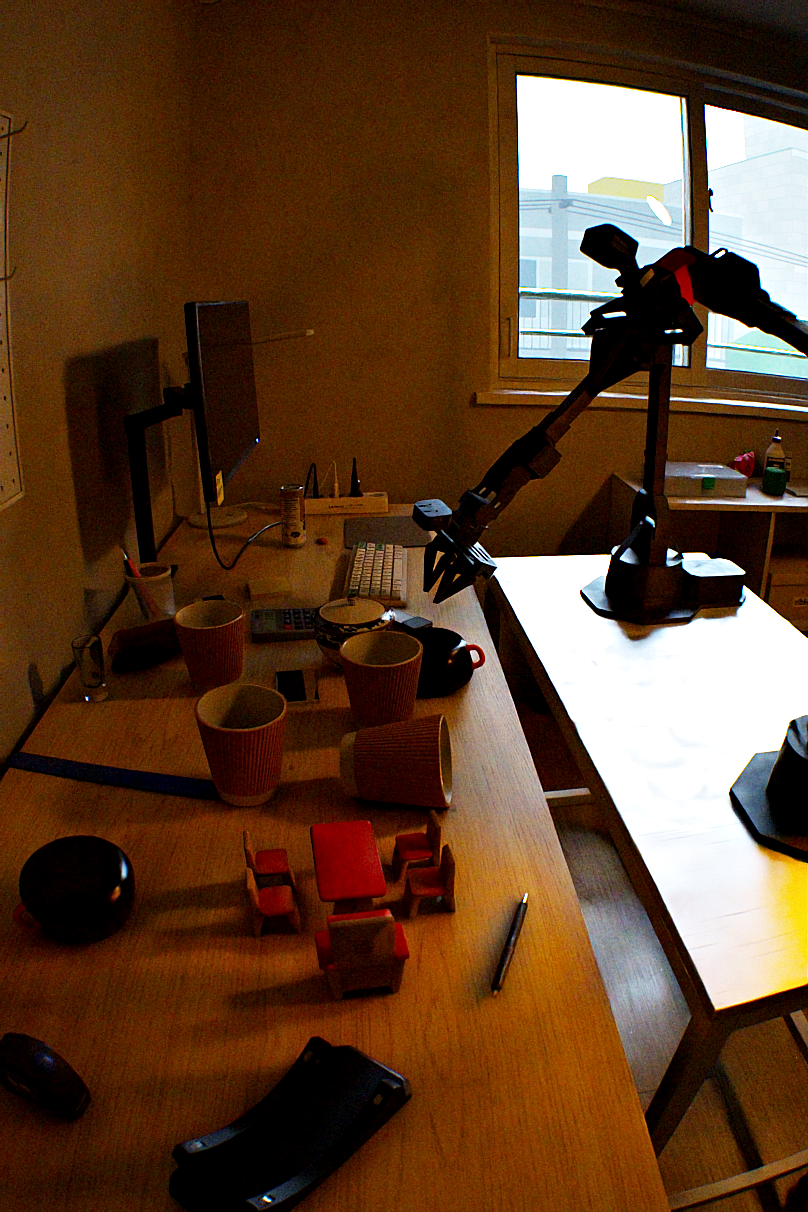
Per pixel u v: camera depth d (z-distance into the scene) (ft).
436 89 5.839
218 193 6.123
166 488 5.977
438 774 2.542
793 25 5.045
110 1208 1.165
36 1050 1.383
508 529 7.525
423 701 3.439
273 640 3.999
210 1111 1.492
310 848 2.498
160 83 4.728
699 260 2.370
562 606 4.117
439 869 2.236
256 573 4.975
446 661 3.424
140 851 2.433
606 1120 1.464
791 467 7.403
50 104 2.940
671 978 4.520
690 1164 3.095
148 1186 1.249
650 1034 4.084
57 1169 1.236
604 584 4.338
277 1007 1.843
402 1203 1.271
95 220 3.906
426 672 3.419
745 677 3.316
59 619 3.738
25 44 2.473
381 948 1.813
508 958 1.977
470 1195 1.288
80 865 2.052
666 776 2.637
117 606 4.725
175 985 1.887
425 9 5.481
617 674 3.383
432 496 7.360
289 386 6.881
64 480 3.805
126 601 4.540
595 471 7.341
